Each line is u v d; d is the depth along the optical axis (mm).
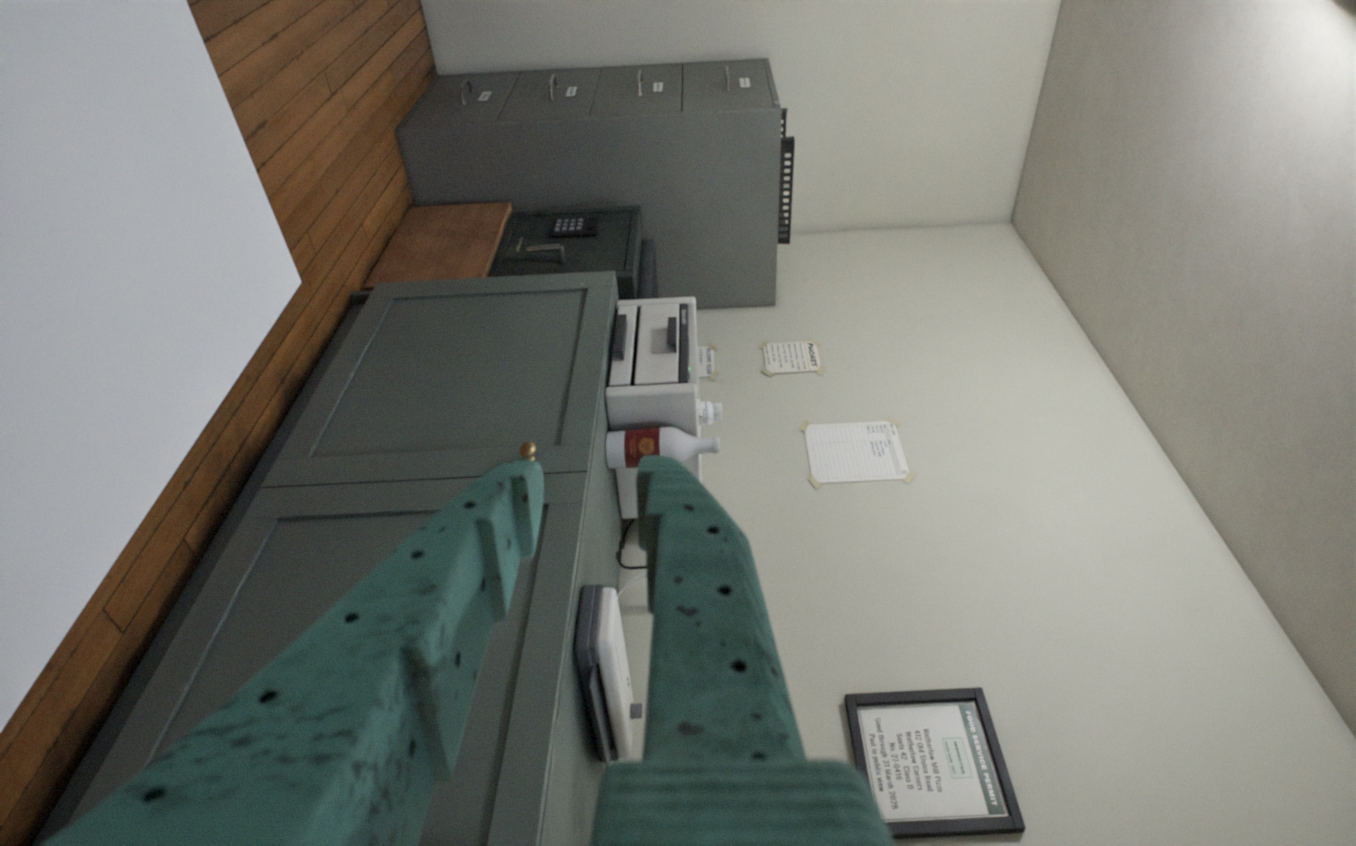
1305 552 1552
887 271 2754
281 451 1451
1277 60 1585
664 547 81
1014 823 1339
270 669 65
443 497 1345
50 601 287
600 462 1537
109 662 1115
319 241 1764
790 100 2687
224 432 1396
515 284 1869
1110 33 2221
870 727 1489
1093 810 1368
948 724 1487
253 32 1528
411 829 69
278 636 1154
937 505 1918
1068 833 1342
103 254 317
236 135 411
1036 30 2571
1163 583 1720
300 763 56
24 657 275
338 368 1641
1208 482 1848
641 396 1622
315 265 1742
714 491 1984
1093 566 1762
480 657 86
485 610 88
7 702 268
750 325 2536
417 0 2434
